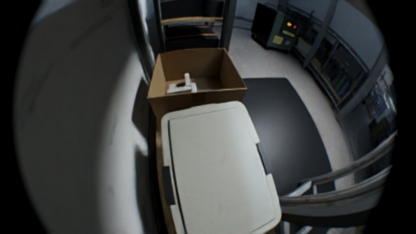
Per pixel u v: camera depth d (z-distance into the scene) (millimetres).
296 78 1138
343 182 388
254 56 1268
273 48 1557
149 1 601
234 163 249
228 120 310
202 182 224
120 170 254
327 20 531
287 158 608
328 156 582
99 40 182
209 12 617
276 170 570
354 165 128
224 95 395
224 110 327
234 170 240
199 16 632
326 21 557
